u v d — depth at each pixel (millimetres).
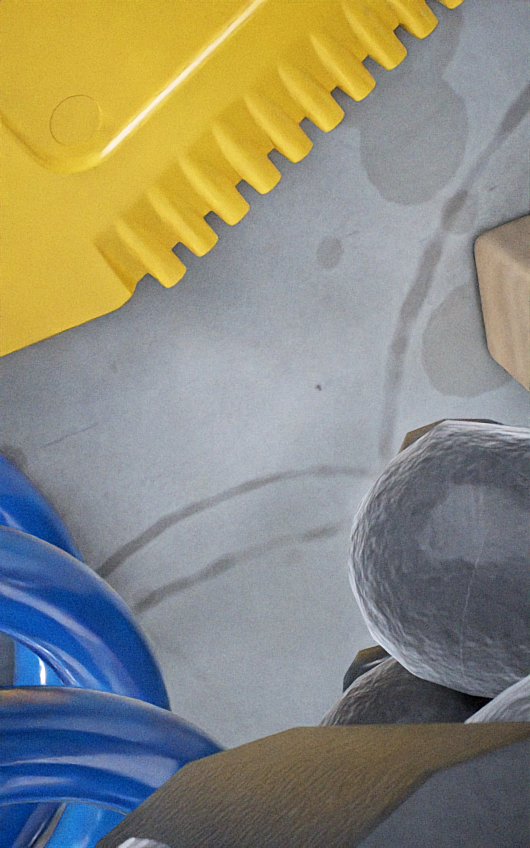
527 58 288
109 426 288
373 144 285
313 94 272
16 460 285
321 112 274
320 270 290
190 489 297
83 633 257
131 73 263
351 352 297
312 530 307
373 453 306
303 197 284
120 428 289
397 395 303
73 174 265
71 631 256
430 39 282
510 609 132
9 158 261
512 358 296
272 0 265
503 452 134
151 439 291
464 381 306
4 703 218
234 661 312
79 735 220
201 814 84
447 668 135
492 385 308
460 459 135
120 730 224
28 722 218
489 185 294
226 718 316
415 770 72
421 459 136
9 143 260
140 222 271
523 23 286
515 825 71
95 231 269
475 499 133
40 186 264
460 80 286
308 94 272
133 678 265
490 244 293
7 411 281
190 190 272
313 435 301
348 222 288
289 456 301
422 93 284
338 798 75
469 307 301
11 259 267
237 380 292
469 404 308
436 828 70
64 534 283
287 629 313
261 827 77
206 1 263
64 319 273
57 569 254
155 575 301
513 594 131
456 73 285
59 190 265
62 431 286
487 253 292
